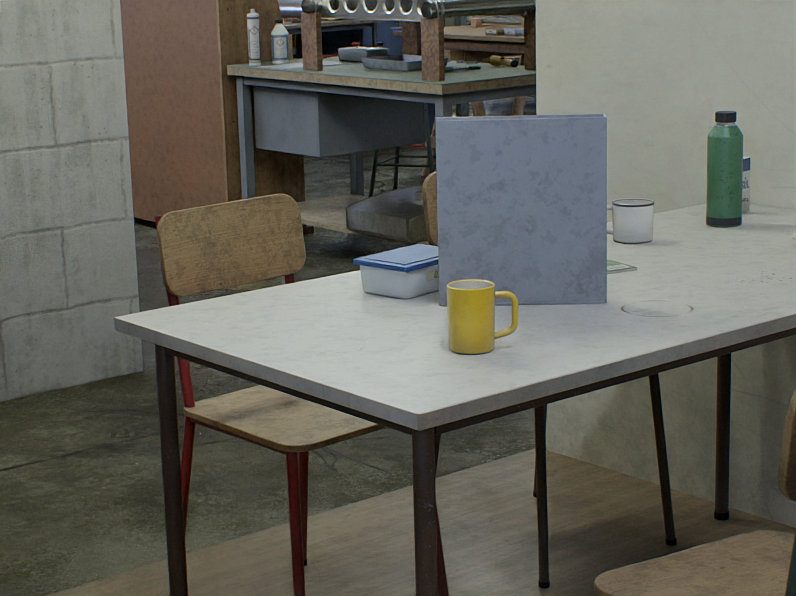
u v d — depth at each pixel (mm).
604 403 4256
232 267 3382
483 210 2818
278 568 3683
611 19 4025
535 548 3759
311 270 6827
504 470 4293
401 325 2735
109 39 5090
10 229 4978
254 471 4342
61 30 4983
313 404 3331
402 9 6391
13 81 4910
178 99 7483
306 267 6889
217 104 7247
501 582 3572
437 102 6165
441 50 6157
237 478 4290
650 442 4153
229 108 7237
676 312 2773
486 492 4133
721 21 3769
